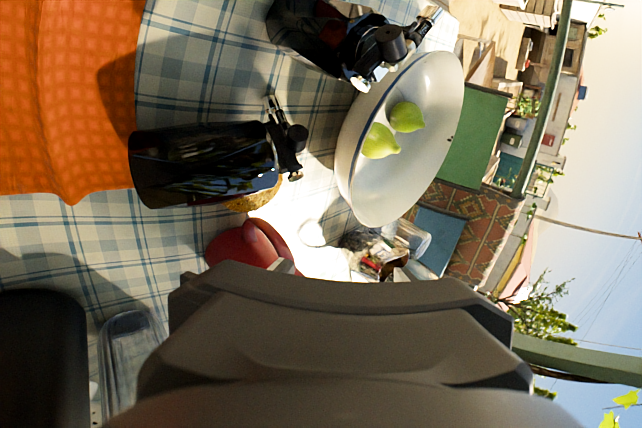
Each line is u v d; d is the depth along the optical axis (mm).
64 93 62
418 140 421
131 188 93
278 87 219
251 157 135
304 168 250
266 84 208
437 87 429
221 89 171
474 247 739
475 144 822
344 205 313
